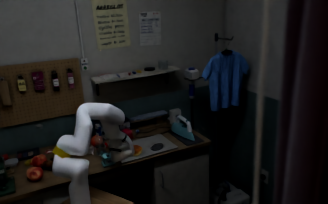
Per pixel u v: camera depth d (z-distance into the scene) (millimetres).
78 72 2352
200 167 2405
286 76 698
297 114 644
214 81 2441
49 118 2348
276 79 2395
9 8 2072
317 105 590
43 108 2310
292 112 666
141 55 2560
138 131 2560
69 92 2362
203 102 2966
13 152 2319
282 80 715
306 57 601
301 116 631
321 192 694
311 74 592
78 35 2301
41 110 2308
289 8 663
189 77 2484
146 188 2442
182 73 2779
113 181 2757
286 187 721
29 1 2110
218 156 3233
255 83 2607
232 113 2961
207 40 2804
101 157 2186
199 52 2800
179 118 2449
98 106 1550
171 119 2676
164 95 2756
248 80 2677
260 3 2409
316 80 583
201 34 2760
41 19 2168
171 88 2769
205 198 2513
